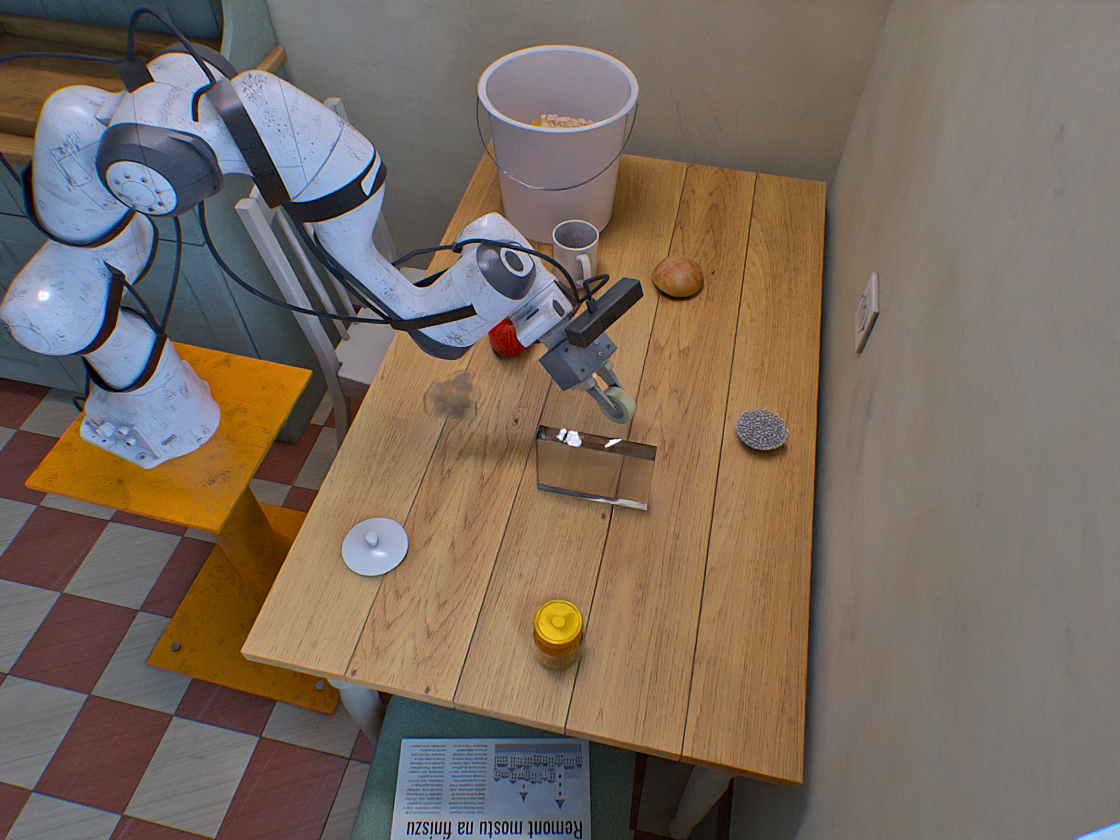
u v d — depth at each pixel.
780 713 0.985
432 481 1.189
